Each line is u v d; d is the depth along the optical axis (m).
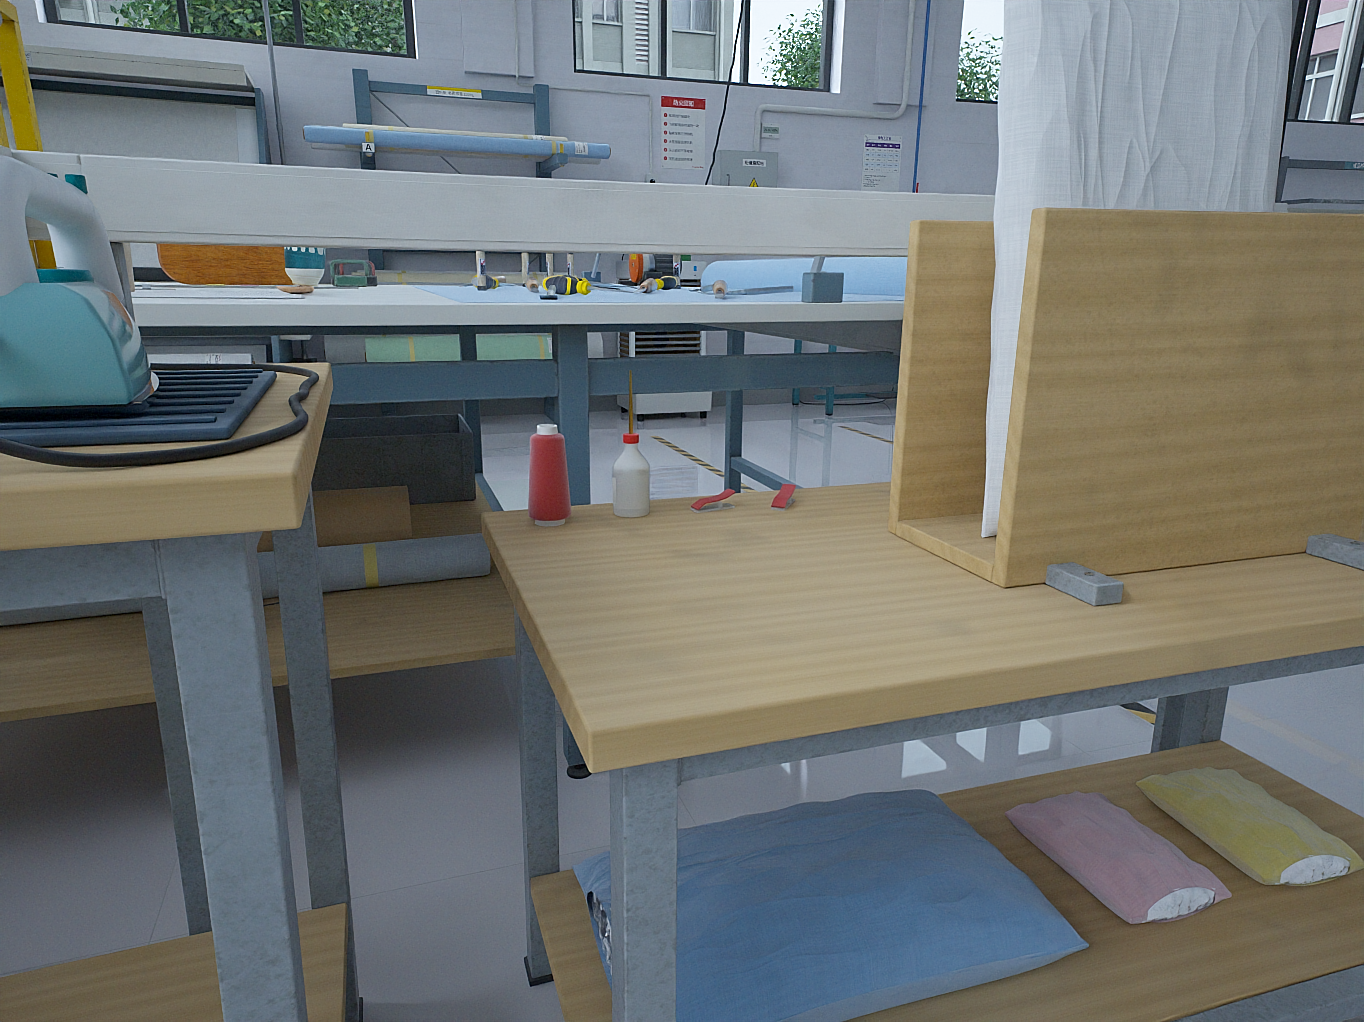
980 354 0.963
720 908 0.914
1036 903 0.974
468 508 2.506
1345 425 0.908
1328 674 2.119
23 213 0.511
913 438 0.962
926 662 0.665
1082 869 1.114
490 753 1.732
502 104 5.364
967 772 1.681
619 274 5.685
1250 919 1.081
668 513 1.072
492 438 4.999
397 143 4.767
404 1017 1.127
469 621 1.697
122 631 1.645
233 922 0.527
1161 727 1.555
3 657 1.536
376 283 2.634
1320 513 0.929
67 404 0.517
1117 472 0.830
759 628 0.726
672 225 1.086
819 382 1.615
